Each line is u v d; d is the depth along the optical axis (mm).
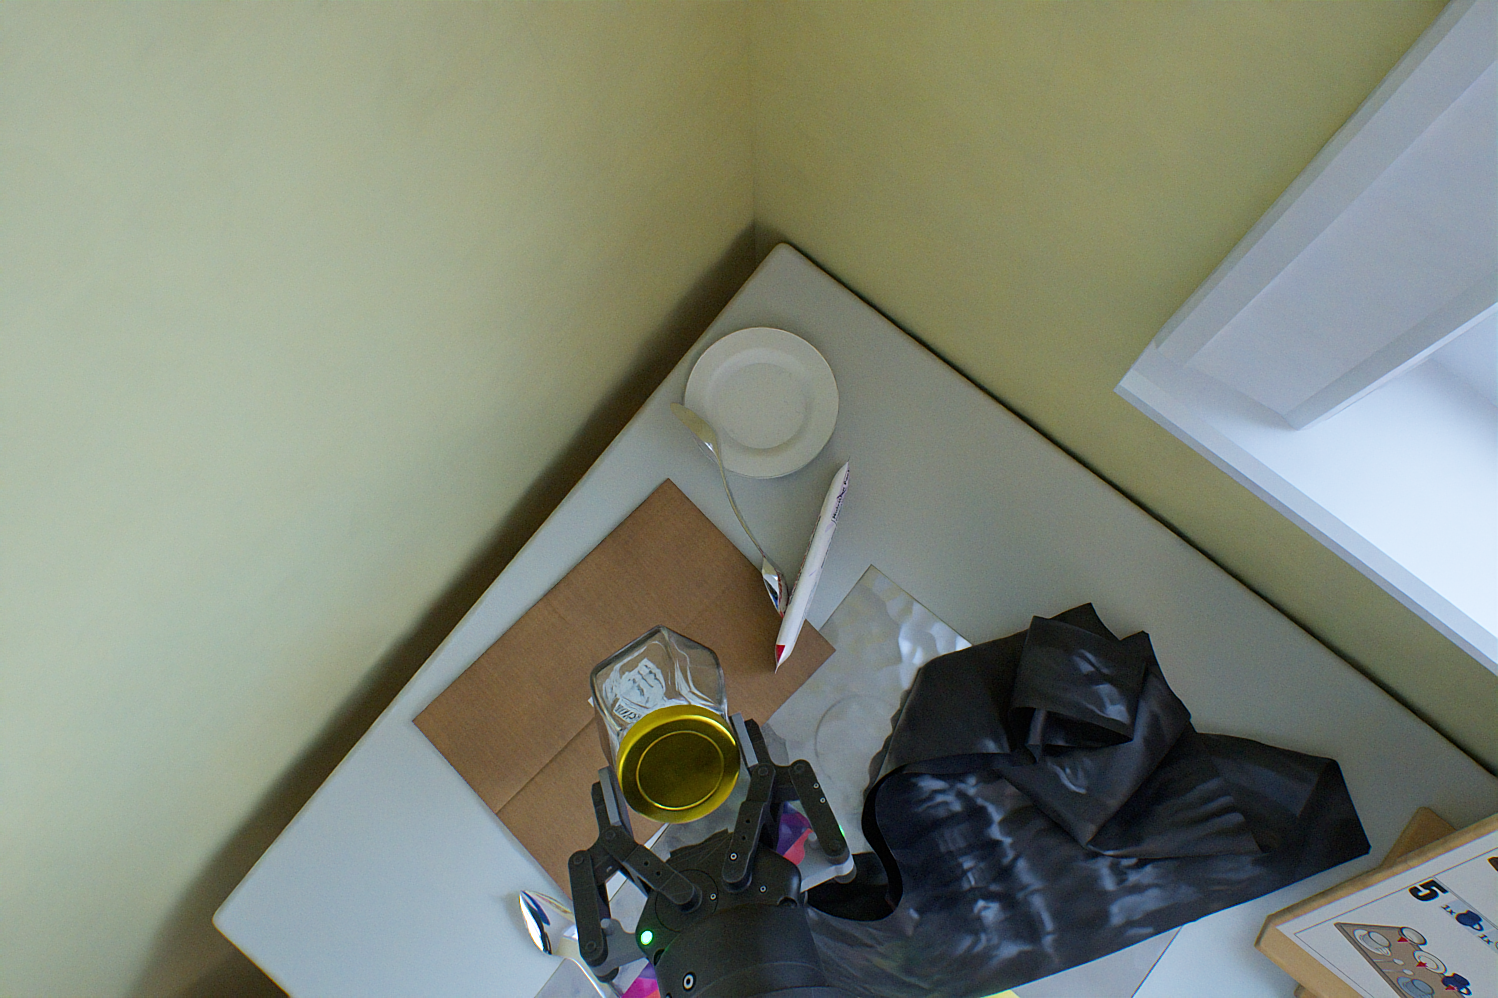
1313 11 432
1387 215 464
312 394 581
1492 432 648
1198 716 877
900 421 921
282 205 471
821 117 755
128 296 431
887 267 876
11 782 577
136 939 865
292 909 859
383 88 476
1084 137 587
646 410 925
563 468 984
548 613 892
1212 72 493
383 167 510
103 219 397
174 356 475
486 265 643
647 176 744
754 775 665
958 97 633
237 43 397
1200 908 850
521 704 880
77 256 398
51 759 597
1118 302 695
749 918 587
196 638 645
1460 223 445
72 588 519
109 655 581
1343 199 464
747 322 937
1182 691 881
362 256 540
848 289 964
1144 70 519
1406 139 418
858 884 855
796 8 670
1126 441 845
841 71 693
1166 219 597
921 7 591
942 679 853
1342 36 432
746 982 564
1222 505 826
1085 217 645
